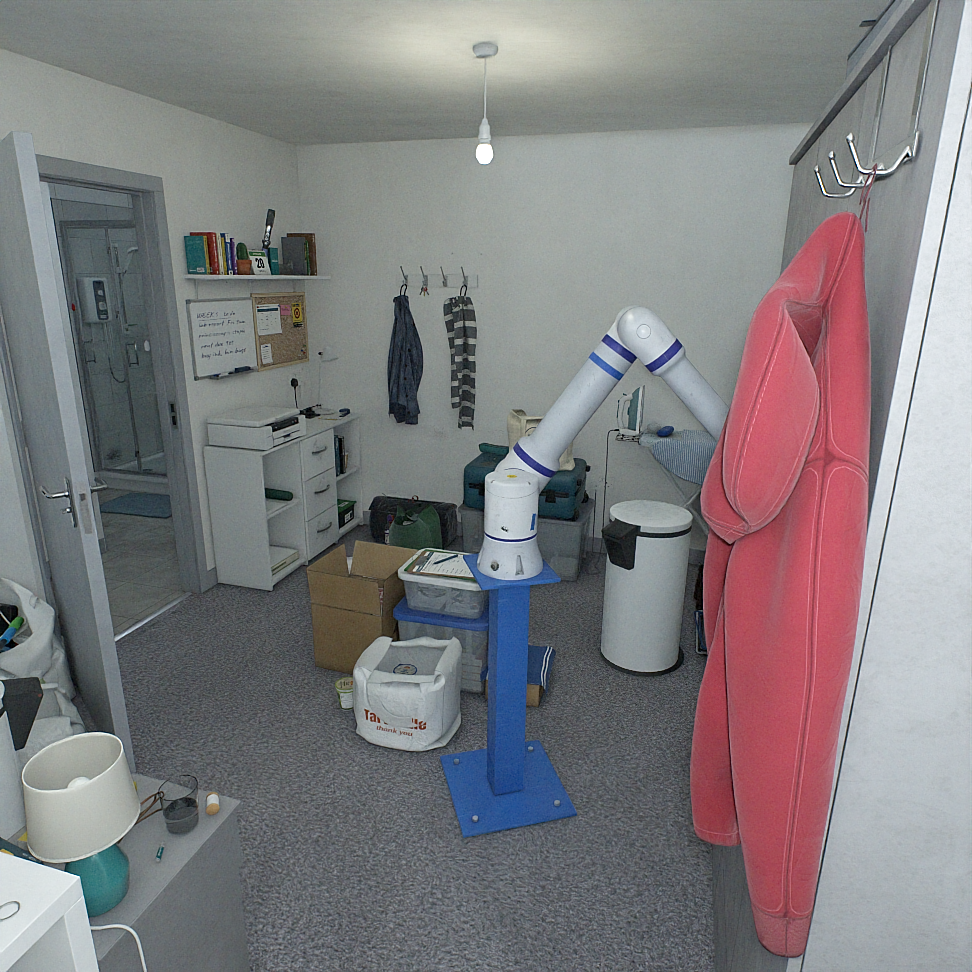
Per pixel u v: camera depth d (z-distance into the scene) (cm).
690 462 358.8
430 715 242.9
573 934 179.9
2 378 252.1
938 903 78.4
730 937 142.0
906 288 64.6
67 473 204.9
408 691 241.7
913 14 70.7
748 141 347.2
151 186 308.8
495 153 383.6
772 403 62.2
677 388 190.2
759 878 77.2
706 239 365.0
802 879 75.4
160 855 140.0
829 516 66.0
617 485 415.9
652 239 372.6
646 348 186.0
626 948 176.3
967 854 75.9
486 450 408.6
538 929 181.1
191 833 146.8
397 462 454.5
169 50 240.1
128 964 127.0
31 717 183.2
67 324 381.2
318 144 410.9
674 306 378.7
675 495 407.4
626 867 200.5
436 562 283.4
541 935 179.5
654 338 184.6
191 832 147.0
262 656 308.4
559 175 377.1
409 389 420.6
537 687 271.9
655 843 209.1
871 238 80.1
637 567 284.1
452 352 414.8
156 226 315.0
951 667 70.9
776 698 70.6
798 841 73.9
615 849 206.8
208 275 330.1
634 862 202.3
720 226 361.4
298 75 268.3
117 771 122.9
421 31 218.2
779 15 201.2
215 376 359.4
